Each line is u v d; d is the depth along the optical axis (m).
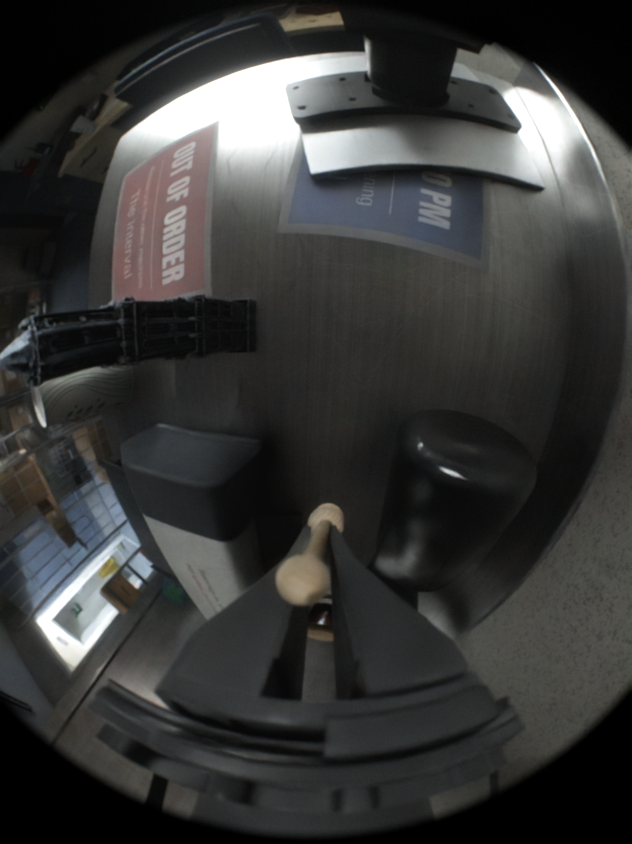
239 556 0.161
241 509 0.158
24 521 1.265
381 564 0.138
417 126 0.067
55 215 0.807
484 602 0.162
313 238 0.133
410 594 0.185
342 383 0.166
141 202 0.135
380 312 0.143
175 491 0.136
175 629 0.356
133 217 0.143
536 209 0.074
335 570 0.067
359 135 0.083
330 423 0.179
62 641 1.060
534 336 0.116
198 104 0.074
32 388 0.120
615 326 0.054
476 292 0.120
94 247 0.164
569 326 0.101
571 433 0.108
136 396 0.220
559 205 0.060
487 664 0.110
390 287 0.135
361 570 0.062
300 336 0.161
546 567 0.108
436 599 0.235
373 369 0.157
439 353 0.142
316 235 0.131
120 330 0.067
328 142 0.090
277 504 0.222
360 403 0.168
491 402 0.143
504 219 0.090
